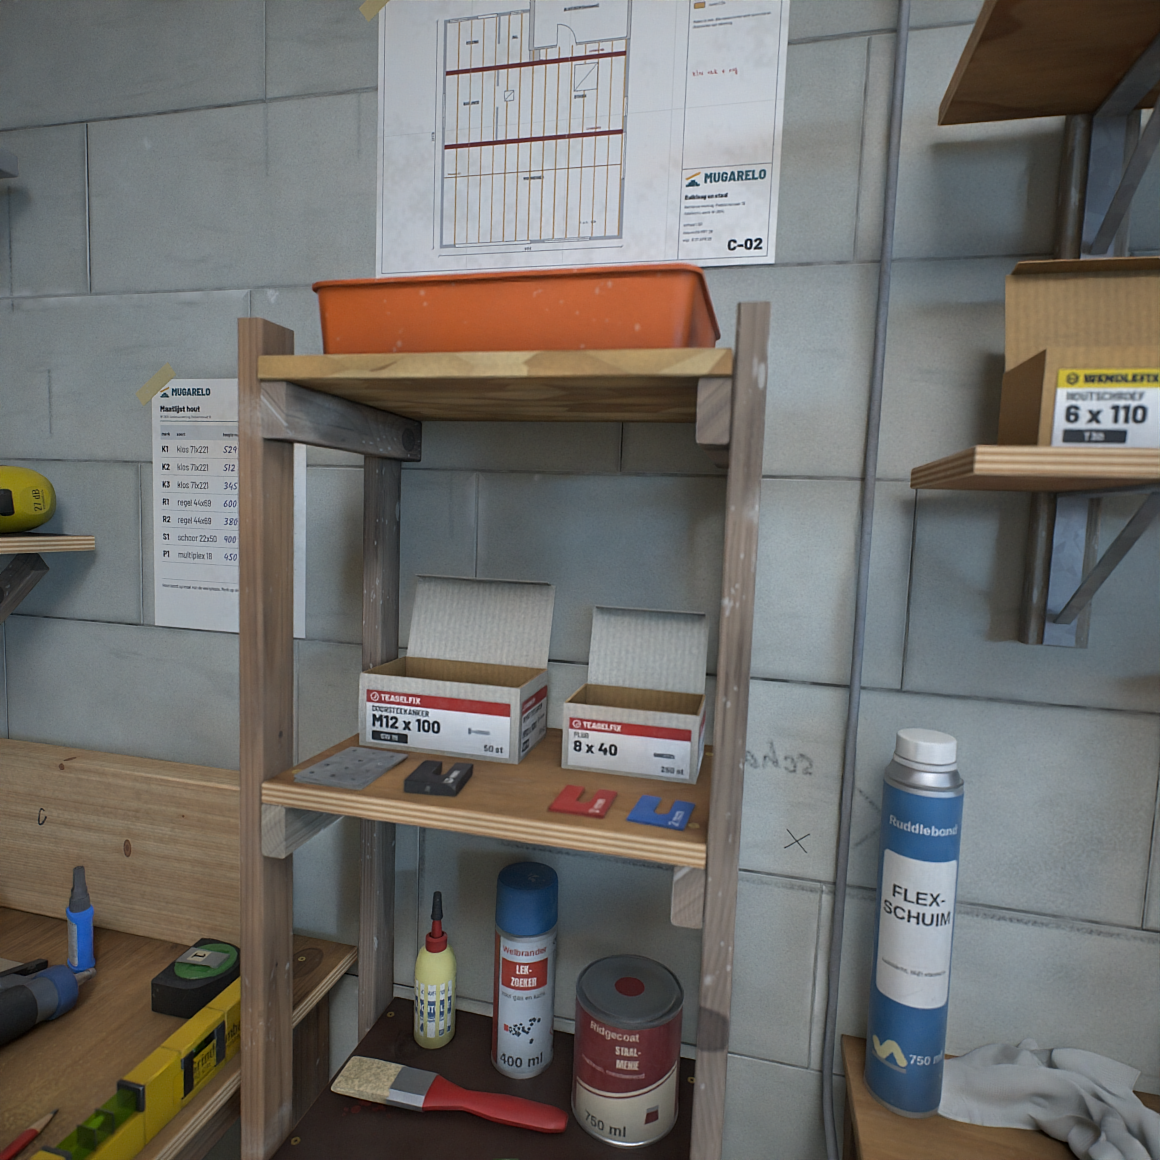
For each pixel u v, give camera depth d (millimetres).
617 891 771
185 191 831
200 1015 639
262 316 818
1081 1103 603
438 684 664
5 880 879
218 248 826
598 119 713
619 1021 649
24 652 938
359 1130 657
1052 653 654
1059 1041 678
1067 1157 587
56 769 847
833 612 697
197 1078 616
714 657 727
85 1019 701
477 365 513
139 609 890
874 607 688
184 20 813
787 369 690
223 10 801
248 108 804
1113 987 664
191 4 810
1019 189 633
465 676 753
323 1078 838
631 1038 641
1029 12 480
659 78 696
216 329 834
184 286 841
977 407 654
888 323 666
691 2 684
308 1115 671
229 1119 683
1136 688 640
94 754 873
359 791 576
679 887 511
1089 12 478
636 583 740
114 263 861
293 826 597
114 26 835
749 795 730
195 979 708
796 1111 743
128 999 731
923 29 642
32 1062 645
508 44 728
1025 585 644
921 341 661
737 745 494
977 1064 667
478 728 657
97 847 841
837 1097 731
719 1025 512
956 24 635
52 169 871
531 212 736
